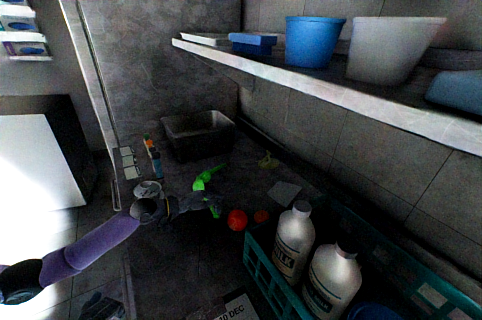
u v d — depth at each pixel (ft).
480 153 0.681
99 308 1.214
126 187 2.856
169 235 2.256
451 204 1.826
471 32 1.518
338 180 2.787
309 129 3.022
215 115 4.057
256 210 2.620
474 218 1.726
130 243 2.151
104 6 2.807
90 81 3.118
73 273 1.713
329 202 2.168
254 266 1.770
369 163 2.366
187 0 3.209
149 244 2.153
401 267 2.071
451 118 0.720
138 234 2.246
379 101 0.899
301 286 1.820
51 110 5.060
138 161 3.385
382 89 1.001
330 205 2.166
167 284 1.836
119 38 3.039
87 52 2.945
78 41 2.849
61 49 6.406
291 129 3.346
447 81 0.770
